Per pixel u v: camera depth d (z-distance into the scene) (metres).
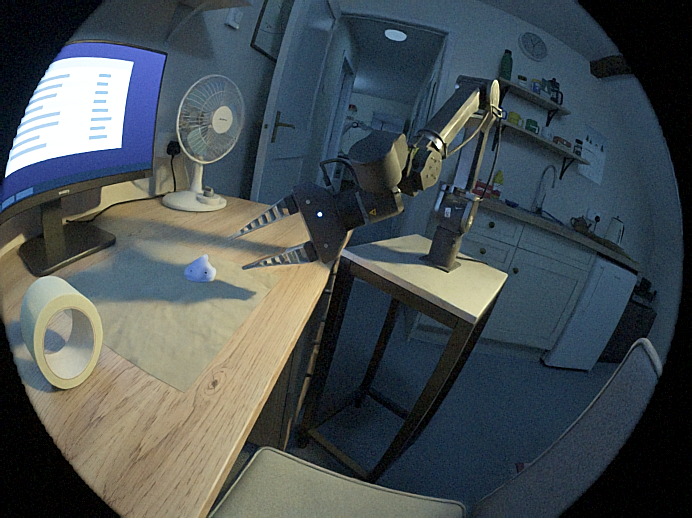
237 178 1.451
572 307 1.406
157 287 0.396
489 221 1.371
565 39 1.247
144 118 0.518
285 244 0.686
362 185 0.378
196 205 0.768
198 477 0.165
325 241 0.425
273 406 0.734
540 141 1.553
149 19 0.496
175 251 0.520
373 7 1.566
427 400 0.536
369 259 0.605
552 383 1.408
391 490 0.411
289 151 1.569
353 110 6.926
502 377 1.449
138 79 0.452
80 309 0.193
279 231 0.762
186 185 1.036
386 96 6.314
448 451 0.946
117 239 0.499
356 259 0.612
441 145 0.425
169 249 0.521
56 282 0.180
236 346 0.334
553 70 1.449
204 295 0.414
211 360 0.300
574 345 1.450
